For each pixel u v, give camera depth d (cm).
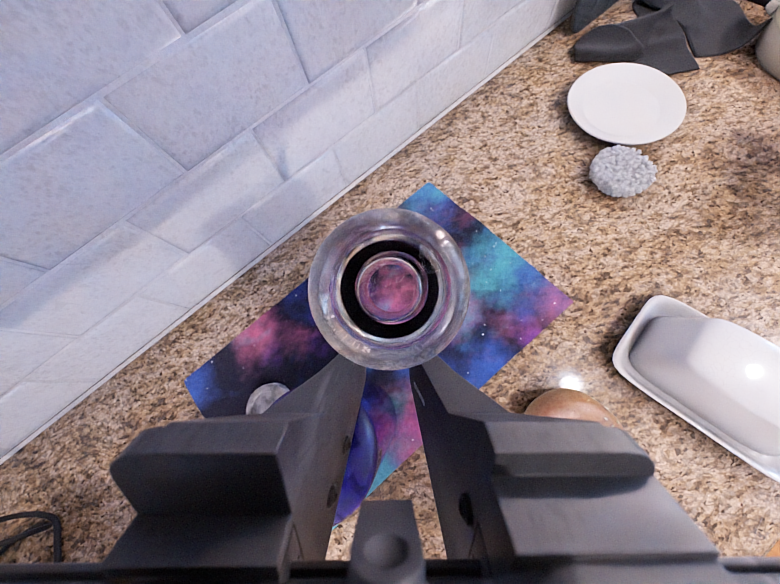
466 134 43.8
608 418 27.5
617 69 42.2
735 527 26.6
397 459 31.2
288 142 31.2
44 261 24.1
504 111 44.2
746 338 25.2
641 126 39.7
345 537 29.9
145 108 21.4
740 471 27.7
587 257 35.8
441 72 38.9
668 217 36.1
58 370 32.8
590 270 35.3
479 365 33.1
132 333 36.1
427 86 39.0
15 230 21.5
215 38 21.2
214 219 32.0
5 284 23.5
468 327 34.6
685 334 27.3
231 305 39.7
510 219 38.6
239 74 23.7
